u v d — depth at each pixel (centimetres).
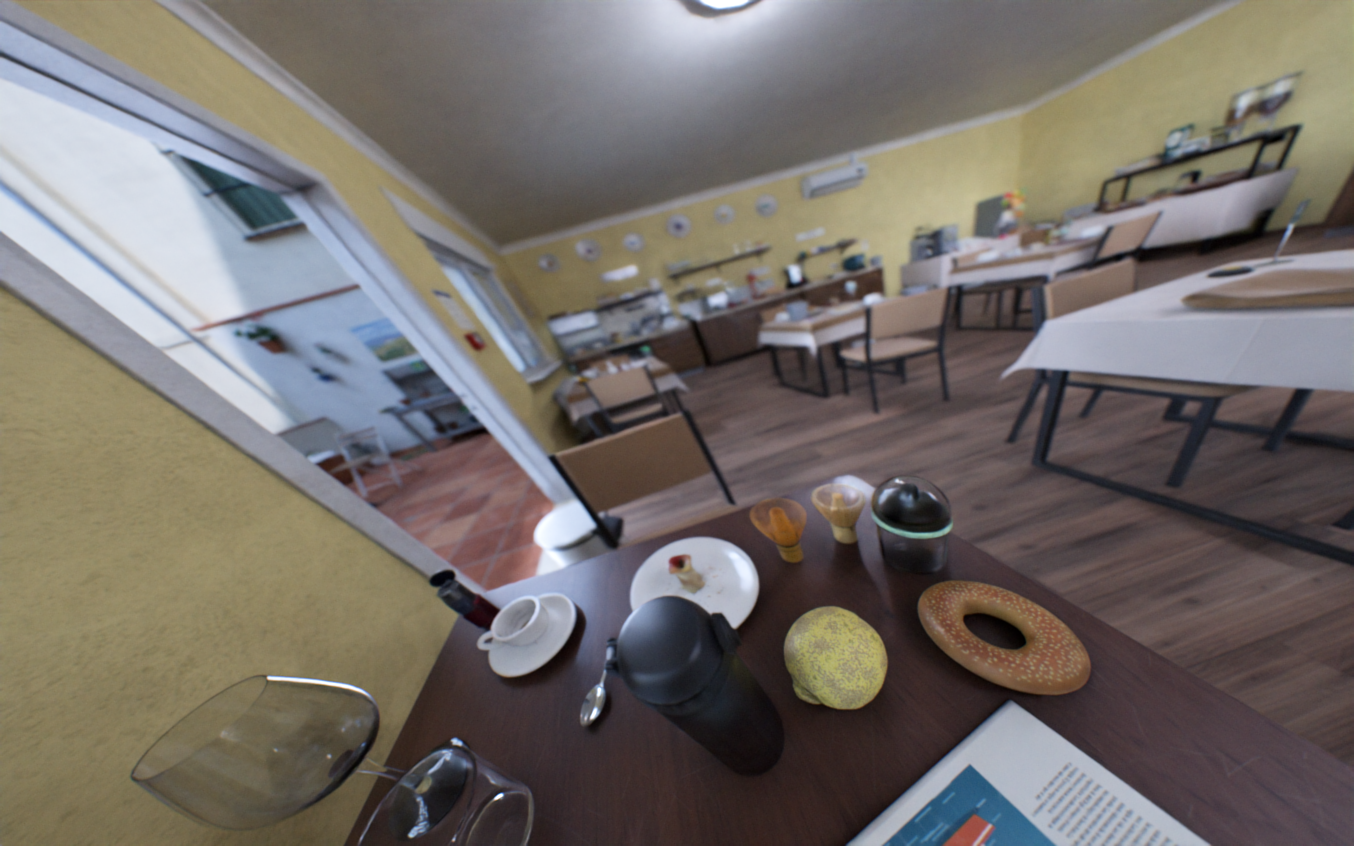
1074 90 387.9
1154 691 22.9
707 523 53.0
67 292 45.2
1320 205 297.8
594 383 187.2
